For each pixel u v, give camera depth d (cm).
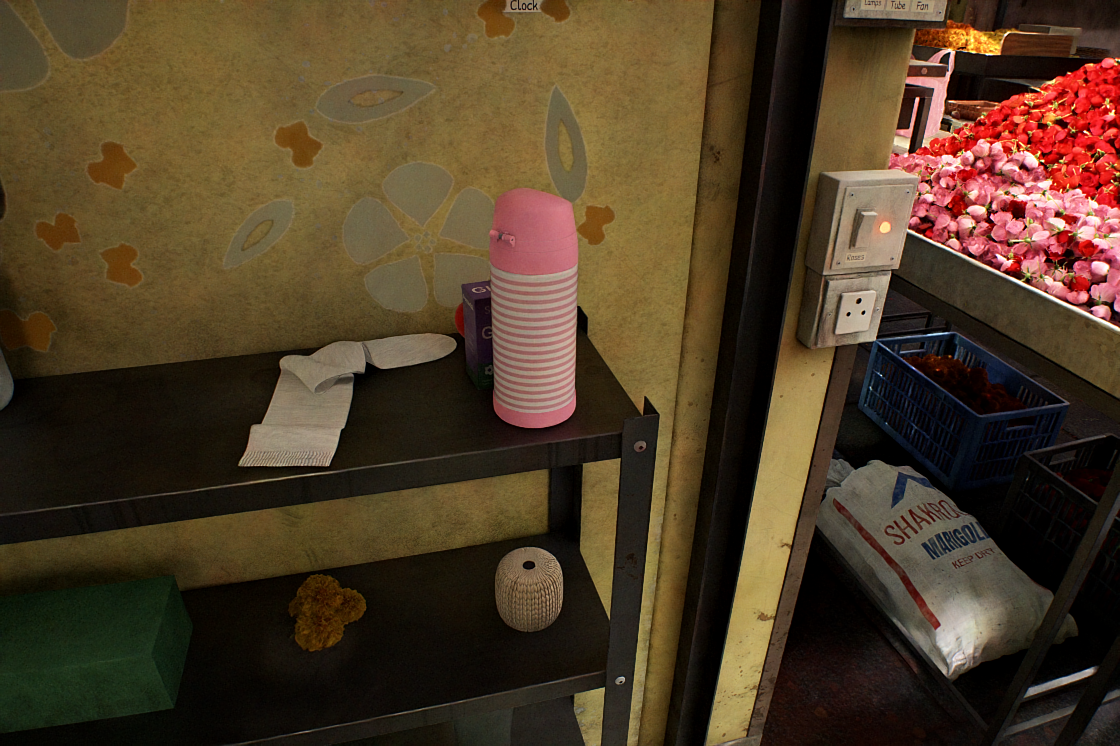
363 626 79.2
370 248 71.0
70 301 65.9
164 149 62.1
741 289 80.4
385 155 67.3
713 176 76.8
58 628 67.7
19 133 58.5
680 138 73.9
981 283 115.9
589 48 67.5
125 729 66.9
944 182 132.7
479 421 61.3
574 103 69.5
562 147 71.3
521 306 54.9
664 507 98.6
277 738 67.0
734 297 82.2
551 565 78.1
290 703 70.2
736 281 81.3
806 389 94.4
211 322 70.4
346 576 86.0
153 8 57.0
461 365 70.2
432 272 73.9
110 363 69.6
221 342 71.6
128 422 60.5
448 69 65.2
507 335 56.7
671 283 81.7
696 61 70.6
